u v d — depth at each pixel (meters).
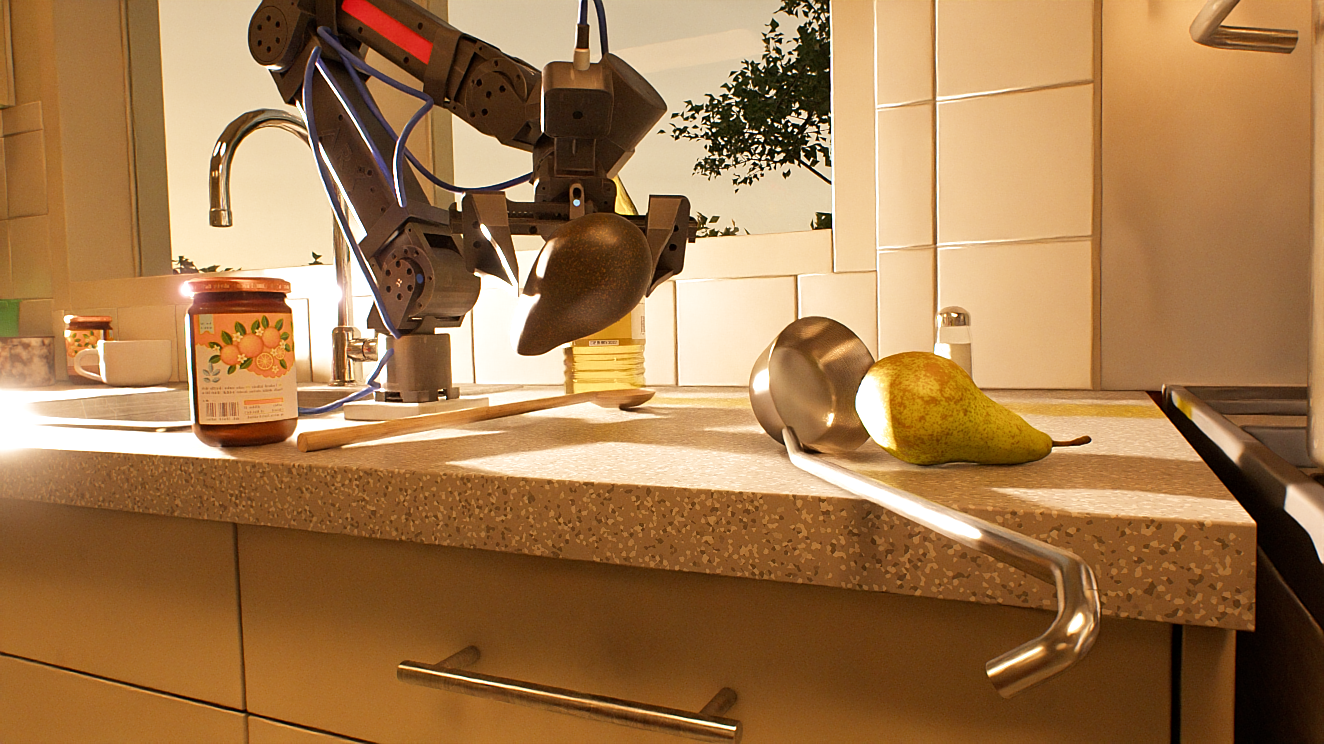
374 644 0.557
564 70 0.583
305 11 0.776
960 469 0.445
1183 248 0.852
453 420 0.659
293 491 0.523
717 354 1.063
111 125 1.672
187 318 0.599
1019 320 0.915
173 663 0.643
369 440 0.605
